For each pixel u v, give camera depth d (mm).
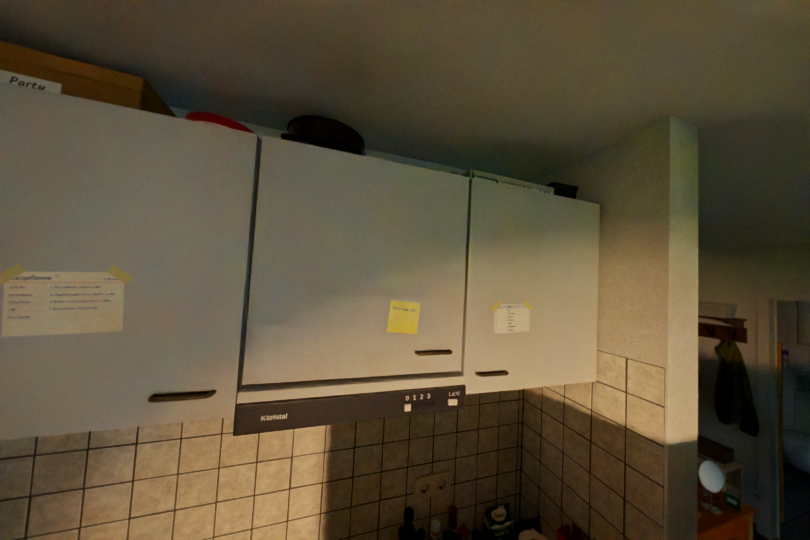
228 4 452
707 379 2466
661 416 649
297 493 815
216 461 749
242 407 478
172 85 658
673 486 635
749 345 2235
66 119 431
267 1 444
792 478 2805
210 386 485
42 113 422
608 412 769
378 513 895
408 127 783
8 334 403
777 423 2124
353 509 867
